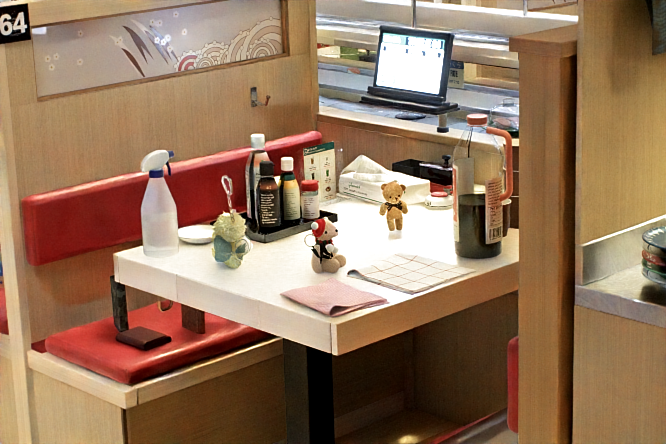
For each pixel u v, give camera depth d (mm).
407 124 4164
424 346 4236
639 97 2496
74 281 3875
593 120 2419
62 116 3762
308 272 3262
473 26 4330
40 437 3872
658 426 2415
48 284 3821
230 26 4120
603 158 2456
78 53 3793
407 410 4296
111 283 3775
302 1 4254
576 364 2512
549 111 2416
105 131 3861
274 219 3546
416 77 3910
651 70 2507
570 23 4078
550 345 2519
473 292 3208
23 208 3692
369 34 4221
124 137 3906
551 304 2498
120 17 3863
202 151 4096
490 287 3246
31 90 3687
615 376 2458
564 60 2390
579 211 2440
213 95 4088
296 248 3441
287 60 4253
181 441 3733
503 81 4750
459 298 3180
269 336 3854
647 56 2492
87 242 3814
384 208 3532
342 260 3255
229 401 3822
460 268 3239
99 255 3916
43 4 3666
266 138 4249
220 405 3803
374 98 3979
